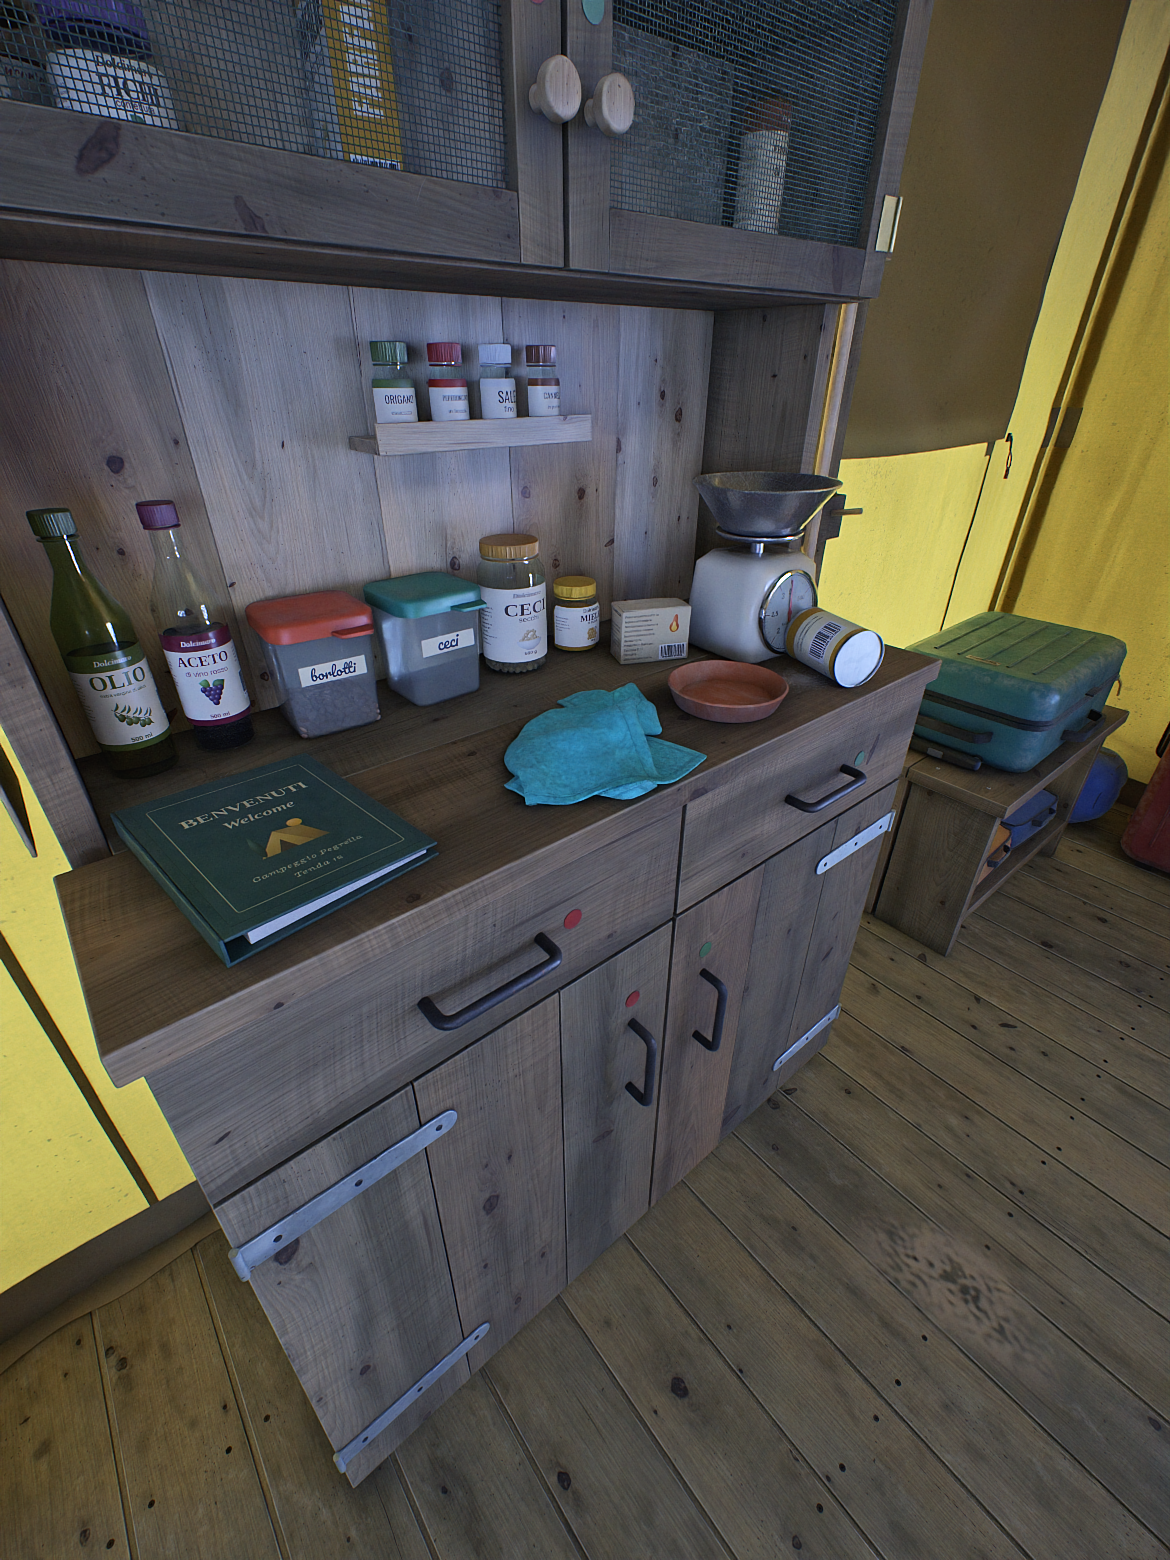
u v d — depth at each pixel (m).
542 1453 0.915
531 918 0.623
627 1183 1.012
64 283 0.578
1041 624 1.737
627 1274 1.092
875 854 1.127
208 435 0.681
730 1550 0.847
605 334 0.914
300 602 0.756
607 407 0.961
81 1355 1.008
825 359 0.931
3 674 0.505
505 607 0.867
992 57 1.230
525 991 0.661
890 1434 0.933
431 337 0.777
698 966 0.878
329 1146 0.573
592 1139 0.881
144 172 0.411
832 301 0.867
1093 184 1.660
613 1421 0.942
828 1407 0.956
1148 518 1.978
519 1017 0.674
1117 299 1.882
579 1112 0.829
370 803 0.619
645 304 0.898
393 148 0.582
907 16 0.723
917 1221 1.161
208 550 0.720
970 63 1.205
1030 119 1.370
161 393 0.646
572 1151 0.858
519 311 0.829
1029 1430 0.939
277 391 0.704
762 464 1.036
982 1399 0.965
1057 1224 1.159
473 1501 0.878
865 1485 0.892
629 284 0.682
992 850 1.692
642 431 1.016
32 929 0.822
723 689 0.861
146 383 0.636
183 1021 0.432
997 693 1.458
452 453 0.845
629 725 0.702
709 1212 1.176
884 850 1.708
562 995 0.705
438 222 0.519
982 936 1.740
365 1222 0.645
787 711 0.820
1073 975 1.630
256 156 0.439
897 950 1.696
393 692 0.869
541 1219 0.879
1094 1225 1.159
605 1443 0.924
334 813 0.601
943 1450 0.921
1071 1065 1.420
